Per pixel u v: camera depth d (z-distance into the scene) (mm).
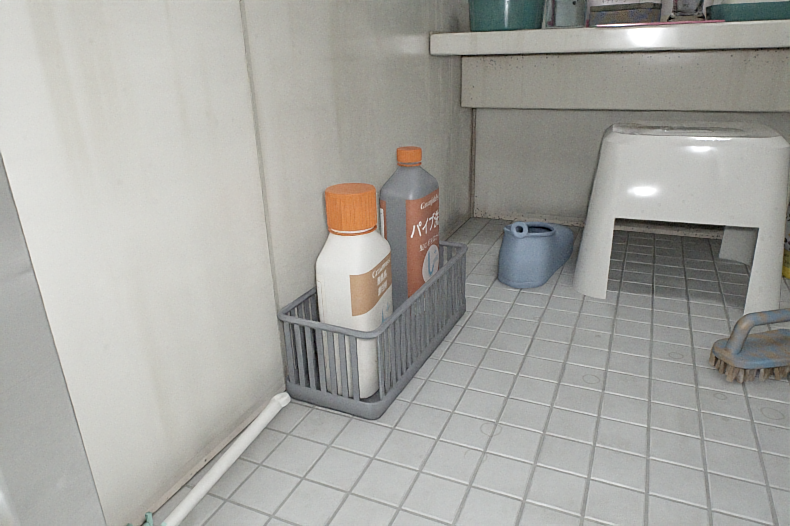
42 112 362
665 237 1146
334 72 684
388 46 812
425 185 732
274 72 577
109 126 408
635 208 832
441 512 487
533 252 908
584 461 541
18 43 343
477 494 505
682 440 565
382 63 801
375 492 511
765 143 760
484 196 1295
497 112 1217
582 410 616
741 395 635
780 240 793
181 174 477
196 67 478
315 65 644
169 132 460
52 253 380
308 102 640
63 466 199
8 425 177
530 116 1192
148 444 480
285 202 623
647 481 516
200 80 484
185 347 507
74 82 379
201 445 543
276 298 627
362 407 603
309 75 636
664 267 995
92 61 389
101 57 395
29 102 353
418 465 542
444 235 1158
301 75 621
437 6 968
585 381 668
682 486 507
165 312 480
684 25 795
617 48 838
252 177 565
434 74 994
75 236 394
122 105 416
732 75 940
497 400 638
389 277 648
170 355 491
